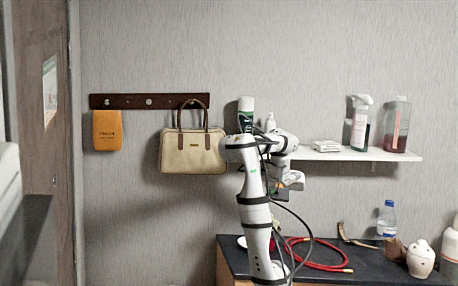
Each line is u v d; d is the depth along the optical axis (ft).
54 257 3.852
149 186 6.853
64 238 4.563
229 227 6.879
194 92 6.473
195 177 6.757
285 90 6.366
